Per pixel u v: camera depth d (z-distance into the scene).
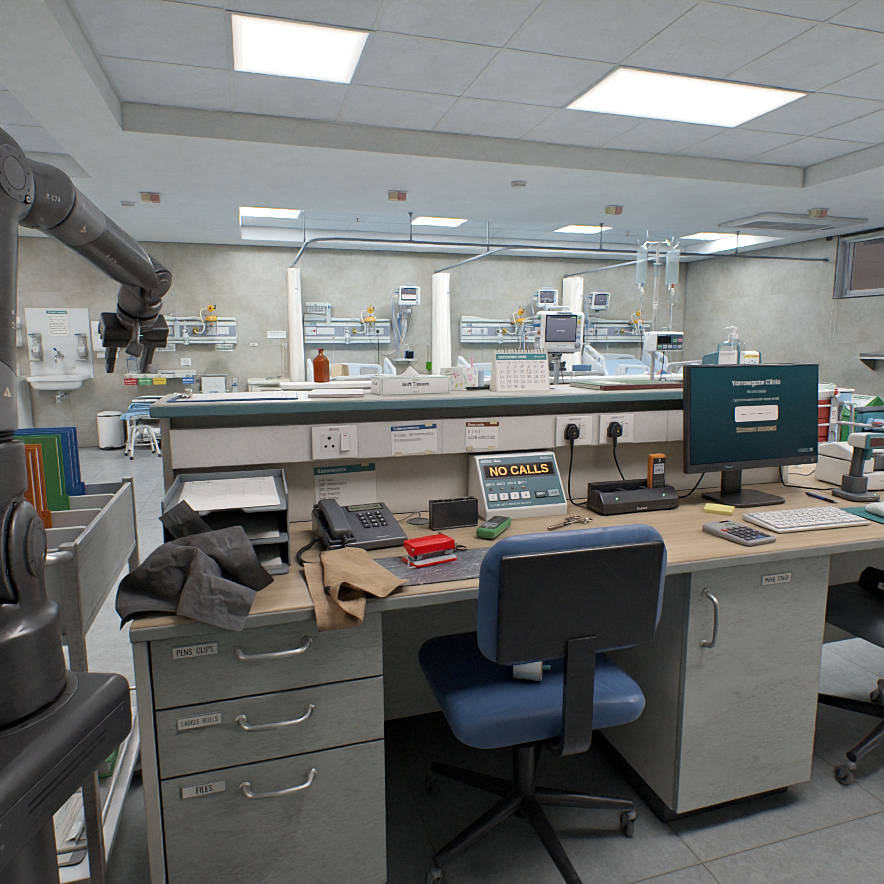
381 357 8.364
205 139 3.681
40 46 2.519
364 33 2.729
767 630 1.557
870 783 1.770
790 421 1.936
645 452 2.034
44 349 7.218
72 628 1.153
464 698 1.360
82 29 2.685
